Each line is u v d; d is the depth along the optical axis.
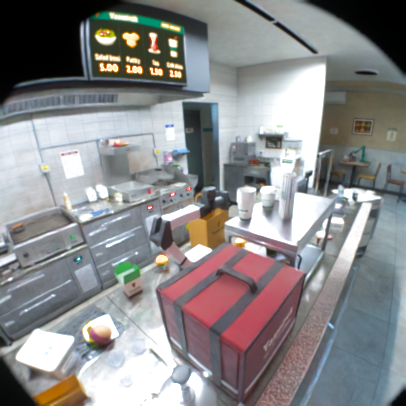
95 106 2.349
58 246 1.927
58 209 2.292
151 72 1.703
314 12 1.600
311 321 0.915
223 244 0.938
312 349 0.794
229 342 0.527
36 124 1.964
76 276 2.087
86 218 2.056
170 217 0.914
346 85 4.880
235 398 0.642
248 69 3.911
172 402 0.491
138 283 1.089
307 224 0.927
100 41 1.317
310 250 1.337
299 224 0.930
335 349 1.677
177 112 3.304
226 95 4.042
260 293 0.673
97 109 2.403
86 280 2.182
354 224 1.737
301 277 0.725
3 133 1.735
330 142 5.693
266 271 0.766
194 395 0.498
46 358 0.674
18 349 0.785
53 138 2.137
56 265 1.905
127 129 2.773
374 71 3.423
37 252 1.791
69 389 0.661
